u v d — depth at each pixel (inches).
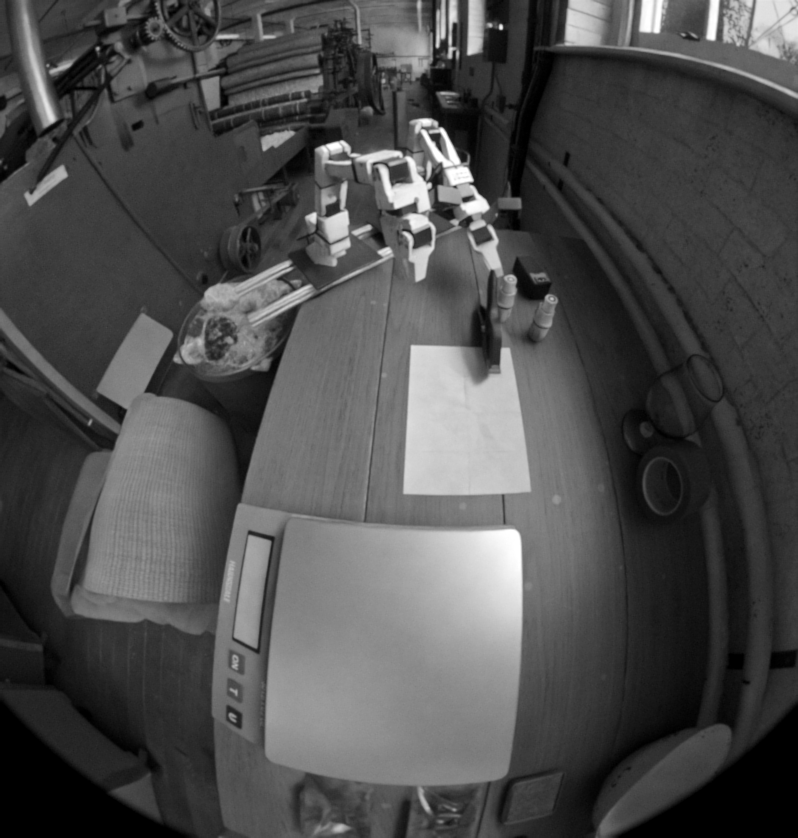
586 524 11.98
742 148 8.75
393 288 23.55
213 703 5.07
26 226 16.62
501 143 70.65
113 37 17.18
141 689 13.01
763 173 7.67
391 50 539.95
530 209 54.51
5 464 31.20
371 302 22.59
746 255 10.81
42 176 16.30
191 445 27.22
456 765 3.17
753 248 10.08
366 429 16.21
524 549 11.66
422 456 15.14
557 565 10.88
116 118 26.59
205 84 48.19
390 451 15.39
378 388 18.00
